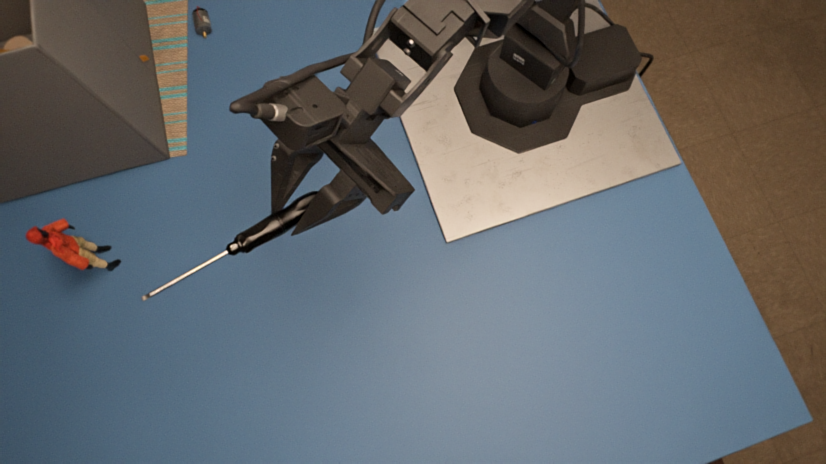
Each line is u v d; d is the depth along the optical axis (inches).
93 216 33.30
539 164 33.32
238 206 33.35
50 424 29.94
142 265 32.40
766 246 60.83
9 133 27.00
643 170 33.12
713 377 30.16
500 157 33.48
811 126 64.85
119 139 30.45
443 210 32.58
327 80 35.68
